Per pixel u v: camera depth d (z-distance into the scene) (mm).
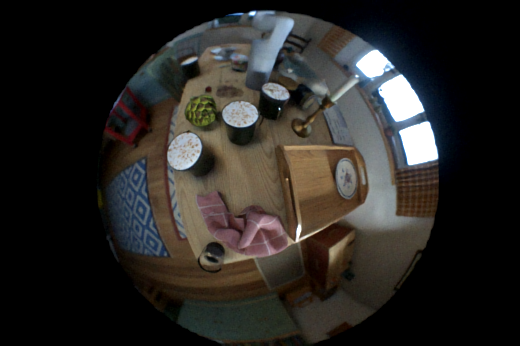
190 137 155
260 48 132
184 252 748
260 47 129
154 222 673
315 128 364
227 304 685
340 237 784
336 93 158
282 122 324
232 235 202
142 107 449
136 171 624
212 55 264
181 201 221
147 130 687
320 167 339
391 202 443
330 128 381
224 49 231
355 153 382
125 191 514
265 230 264
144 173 675
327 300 706
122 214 429
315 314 510
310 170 326
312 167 329
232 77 290
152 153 728
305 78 409
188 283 662
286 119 330
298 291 941
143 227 593
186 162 151
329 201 339
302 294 863
